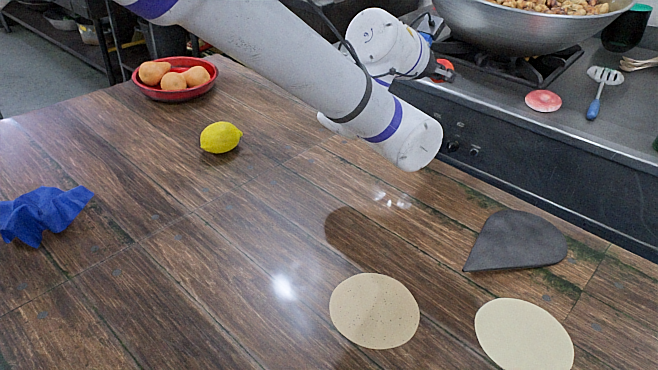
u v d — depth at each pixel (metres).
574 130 1.133
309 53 0.563
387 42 0.790
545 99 1.235
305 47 0.556
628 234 1.147
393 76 0.858
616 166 1.095
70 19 3.179
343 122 0.679
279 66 0.550
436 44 1.489
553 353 0.707
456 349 0.707
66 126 1.171
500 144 1.267
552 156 1.186
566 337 0.731
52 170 1.024
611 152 1.077
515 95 1.275
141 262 0.821
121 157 1.073
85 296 0.758
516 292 0.801
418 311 0.758
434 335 0.725
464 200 0.997
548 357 0.701
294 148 1.133
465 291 0.798
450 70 0.971
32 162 1.044
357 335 0.717
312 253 0.853
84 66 3.180
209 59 1.543
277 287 0.787
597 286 0.819
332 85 0.609
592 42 1.639
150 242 0.860
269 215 0.932
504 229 0.893
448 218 0.948
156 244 0.857
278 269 0.819
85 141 1.121
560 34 1.228
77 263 0.813
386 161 1.104
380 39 0.796
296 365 0.675
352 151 1.133
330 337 0.714
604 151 1.086
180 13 0.443
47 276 0.788
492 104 1.227
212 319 0.732
